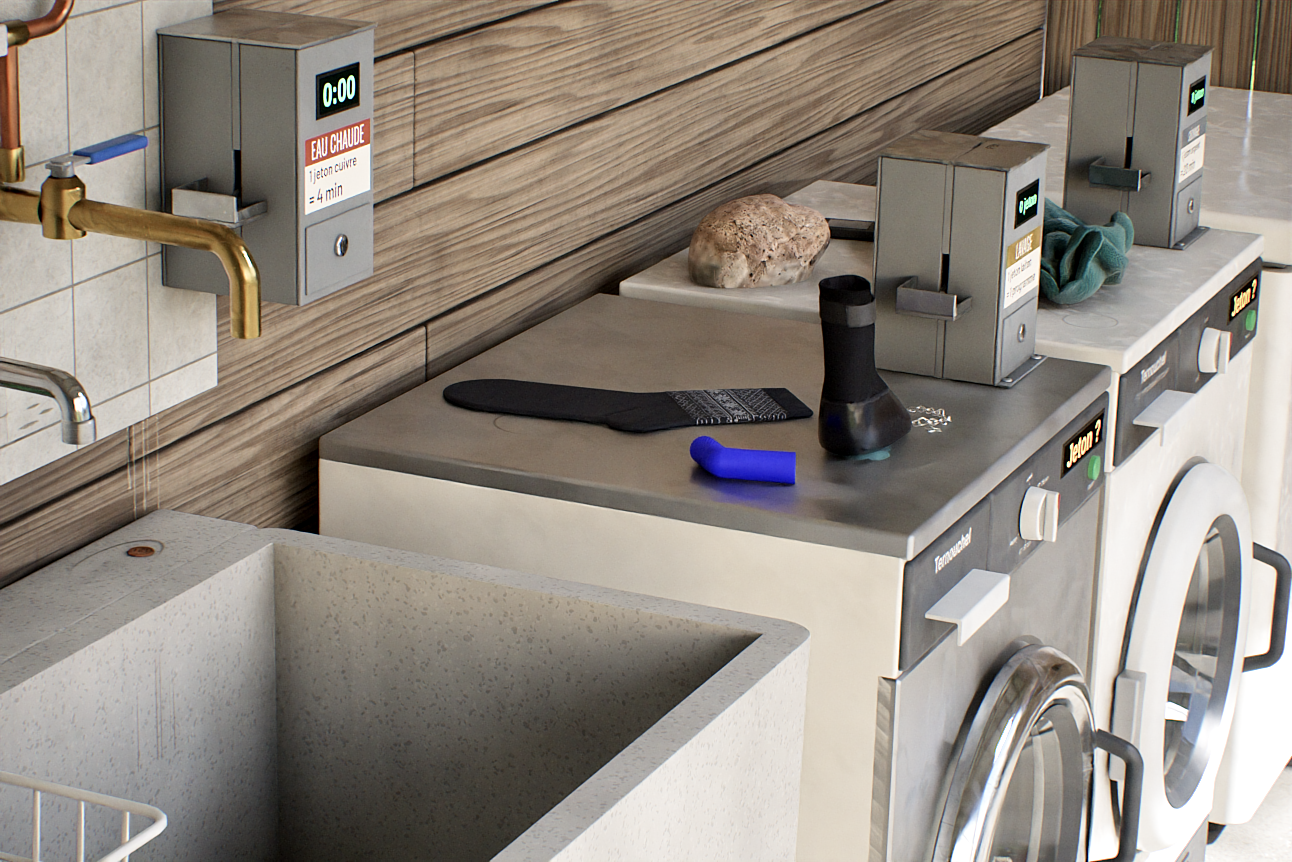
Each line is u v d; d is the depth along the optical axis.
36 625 2.373
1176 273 3.491
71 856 2.352
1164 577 3.360
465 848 2.566
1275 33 4.731
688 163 3.639
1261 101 4.571
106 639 2.358
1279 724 4.165
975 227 2.998
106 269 2.530
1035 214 3.066
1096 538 3.232
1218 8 4.758
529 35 3.207
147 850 2.453
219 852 2.557
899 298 2.994
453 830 2.567
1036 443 2.904
